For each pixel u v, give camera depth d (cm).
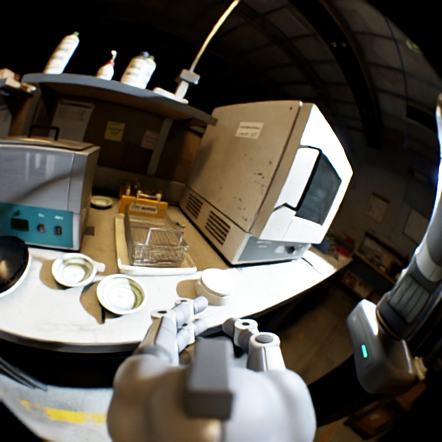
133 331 22.8
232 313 35.5
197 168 76.4
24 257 18.2
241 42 185.2
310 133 36.3
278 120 41.3
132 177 78.3
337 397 23.1
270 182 43.6
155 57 296.5
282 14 80.7
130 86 38.7
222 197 59.3
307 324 161.1
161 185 88.4
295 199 45.9
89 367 57.1
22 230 21.2
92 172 37.7
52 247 28.8
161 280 37.5
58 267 24.2
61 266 25.1
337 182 63.6
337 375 32.5
